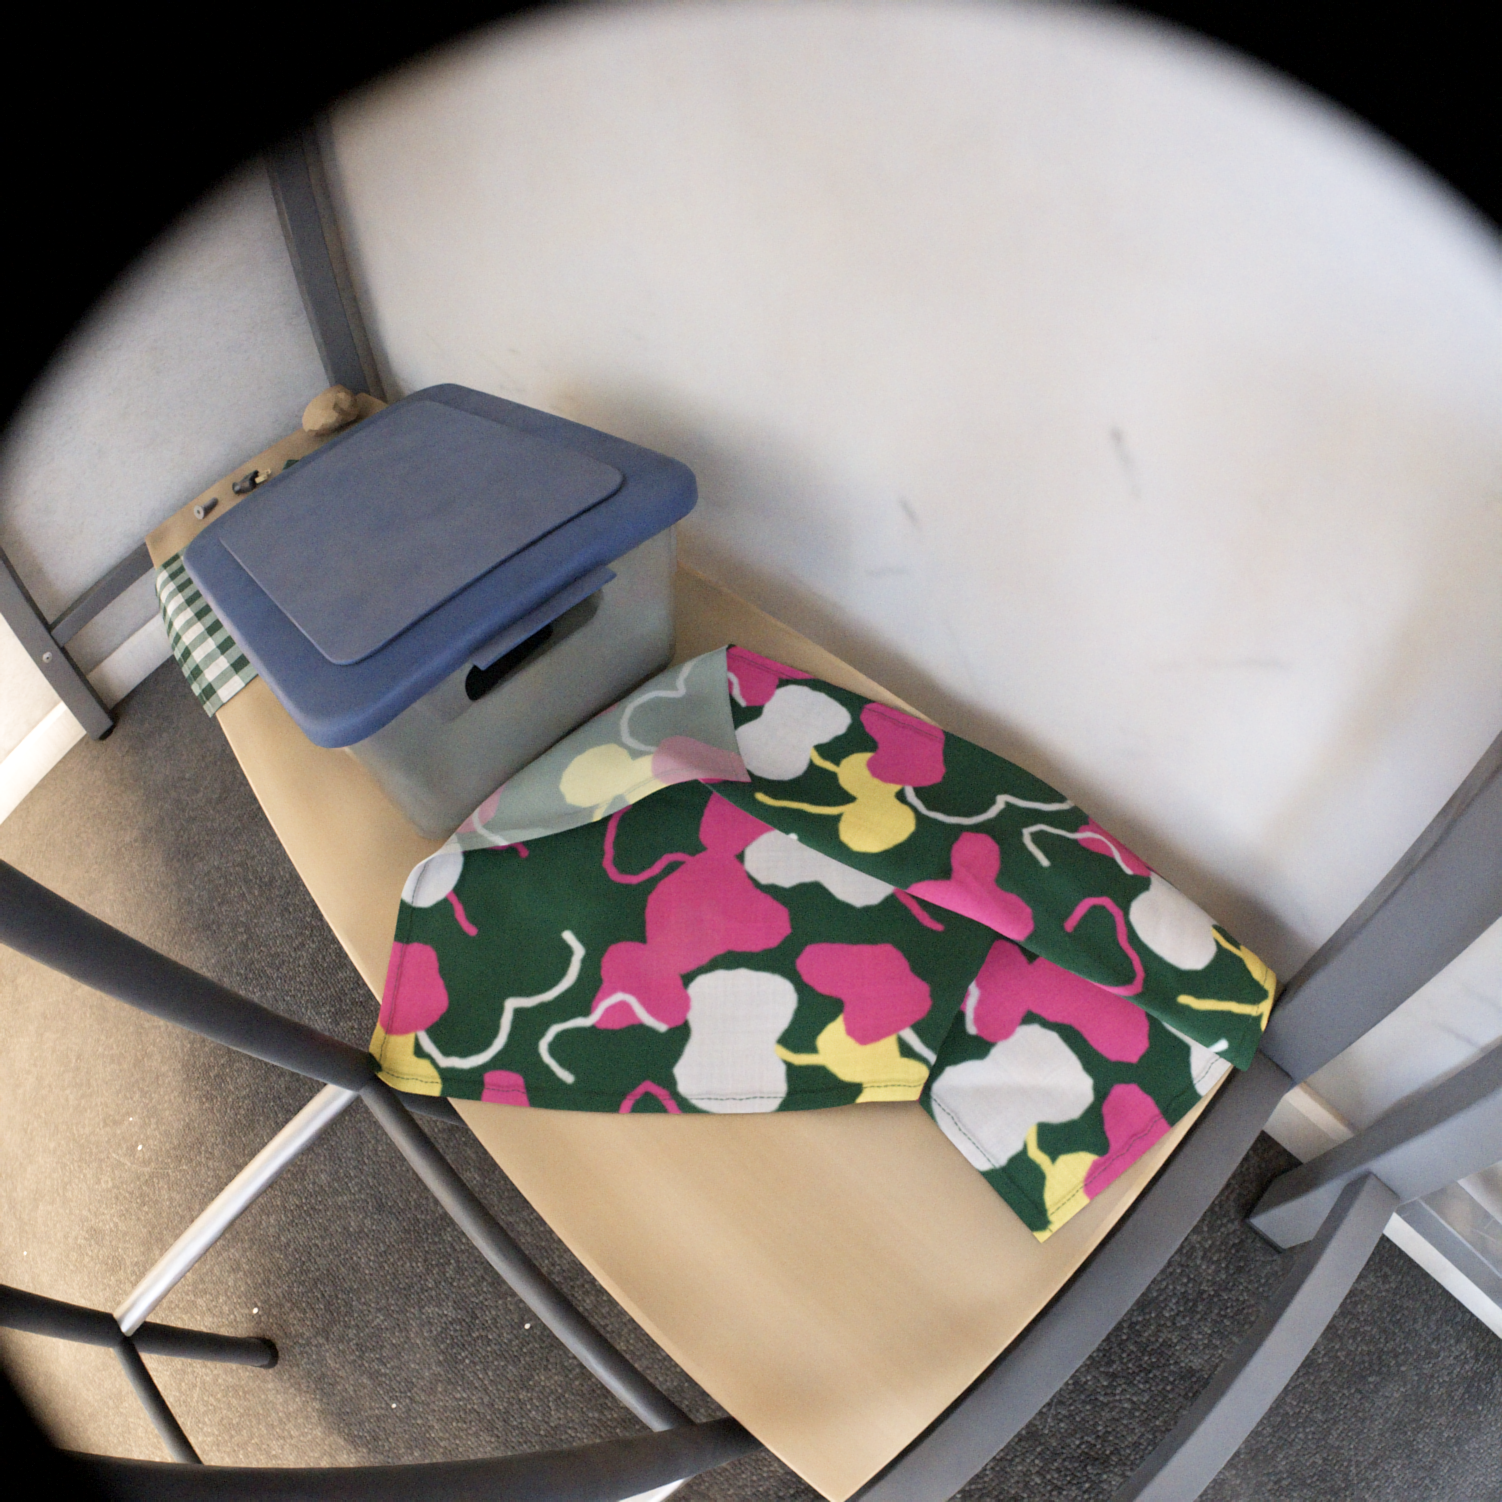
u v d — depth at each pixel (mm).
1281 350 234
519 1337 500
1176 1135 364
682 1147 367
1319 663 324
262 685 529
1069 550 391
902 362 373
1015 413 352
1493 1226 357
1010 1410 320
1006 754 543
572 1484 179
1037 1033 391
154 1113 566
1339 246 182
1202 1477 309
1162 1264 351
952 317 331
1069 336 298
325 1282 509
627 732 464
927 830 436
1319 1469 427
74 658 750
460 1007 399
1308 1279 357
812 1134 370
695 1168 362
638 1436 250
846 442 445
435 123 414
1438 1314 475
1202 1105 371
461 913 426
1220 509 310
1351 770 345
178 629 581
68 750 804
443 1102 453
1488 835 226
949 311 329
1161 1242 356
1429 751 303
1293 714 353
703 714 485
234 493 707
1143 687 418
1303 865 407
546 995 403
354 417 747
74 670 708
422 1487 126
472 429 446
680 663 515
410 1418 462
